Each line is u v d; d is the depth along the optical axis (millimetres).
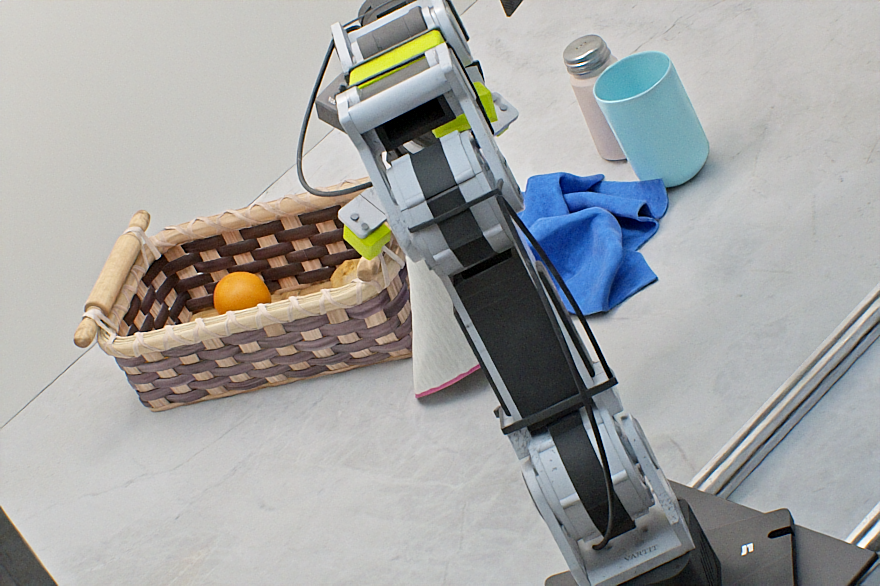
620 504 1656
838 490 1811
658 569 1683
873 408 1863
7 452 2347
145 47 2404
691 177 2192
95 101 2382
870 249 2012
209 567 2070
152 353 2228
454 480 2017
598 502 1653
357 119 1622
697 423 1939
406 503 2021
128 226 2428
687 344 2021
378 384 2168
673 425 1949
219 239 2336
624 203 2157
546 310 1573
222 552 2079
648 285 2106
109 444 2281
